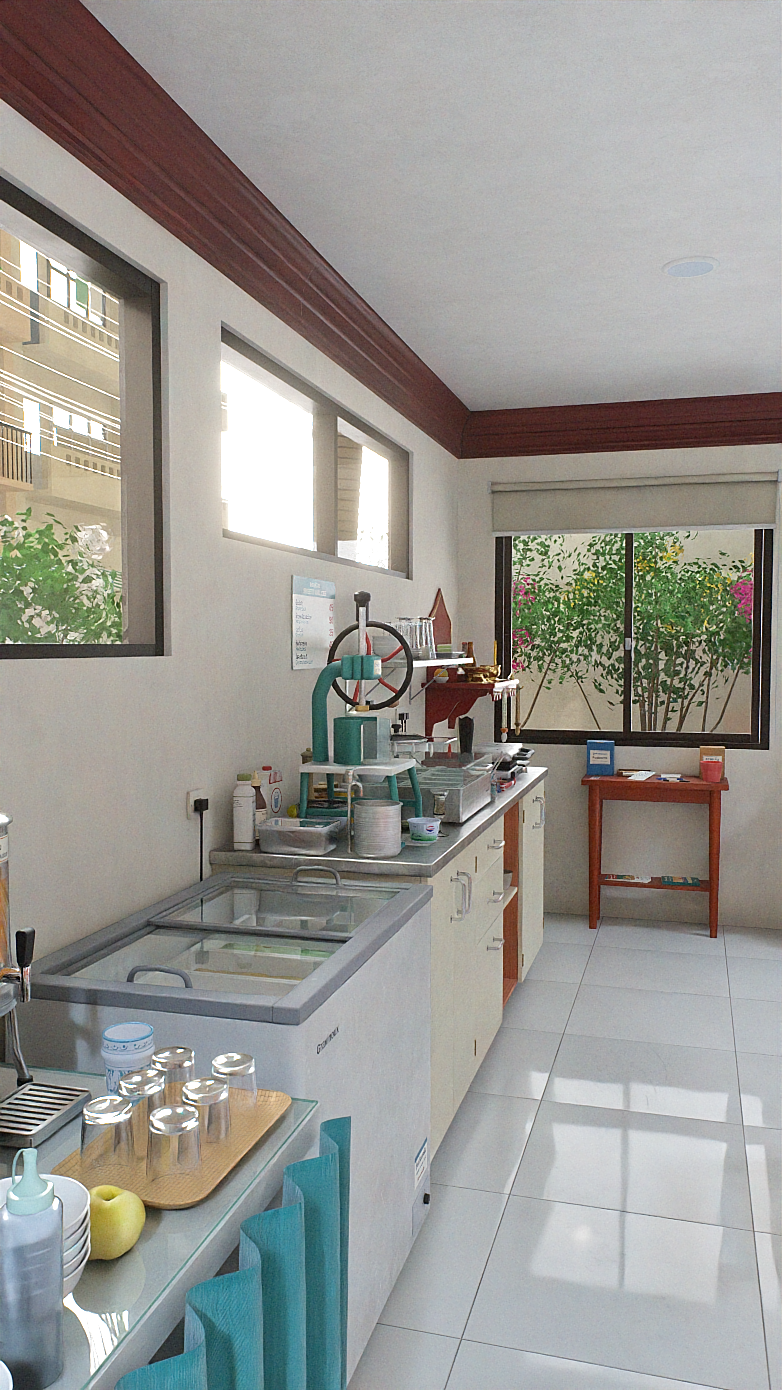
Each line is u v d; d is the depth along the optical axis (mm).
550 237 3241
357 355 3985
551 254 3382
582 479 5579
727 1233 2624
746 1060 3705
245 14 2106
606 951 5007
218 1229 1244
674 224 3145
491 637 5749
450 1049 2990
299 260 3306
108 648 2392
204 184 2703
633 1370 2133
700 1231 2632
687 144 2647
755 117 2515
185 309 2683
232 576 2975
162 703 2594
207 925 2272
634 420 5466
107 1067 1563
